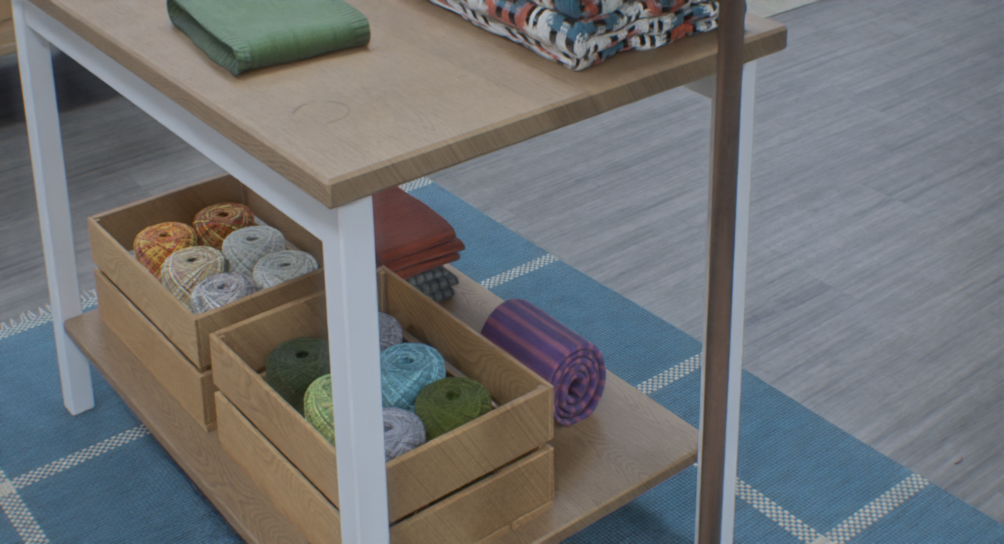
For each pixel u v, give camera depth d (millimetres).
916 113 3720
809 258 3001
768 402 2506
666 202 3263
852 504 2240
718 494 1587
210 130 1736
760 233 3111
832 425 2438
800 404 2497
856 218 3168
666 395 2534
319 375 1985
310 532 1881
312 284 2190
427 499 1792
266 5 1830
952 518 2201
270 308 2151
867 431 2429
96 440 2448
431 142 1507
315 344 2044
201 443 2110
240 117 1585
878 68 4030
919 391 2536
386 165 1466
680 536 2182
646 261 3005
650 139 3596
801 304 2827
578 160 3488
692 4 1832
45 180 2363
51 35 2174
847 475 2309
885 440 2404
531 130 1585
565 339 2112
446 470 1800
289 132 1542
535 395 1871
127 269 2269
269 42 1710
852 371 2601
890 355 2647
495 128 1550
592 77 1672
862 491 2269
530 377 1918
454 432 1797
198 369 2233
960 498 2255
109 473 2361
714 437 1560
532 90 1638
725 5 1395
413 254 2398
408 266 2400
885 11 4498
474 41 1798
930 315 2776
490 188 3353
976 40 4236
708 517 1597
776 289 2884
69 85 4059
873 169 3404
